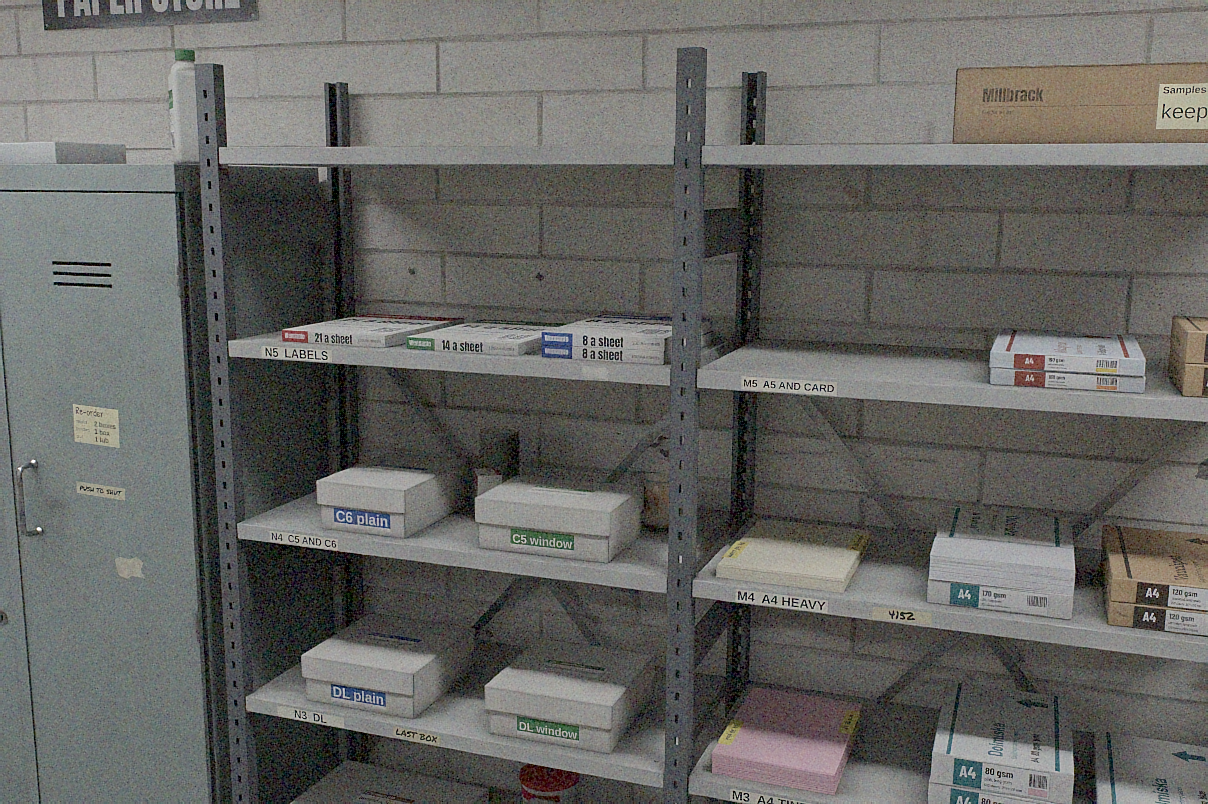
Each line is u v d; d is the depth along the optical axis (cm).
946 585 185.8
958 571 184.6
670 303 239.9
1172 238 206.6
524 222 248.1
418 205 255.9
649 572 201.0
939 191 218.7
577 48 238.0
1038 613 181.5
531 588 261.7
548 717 213.9
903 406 227.2
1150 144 163.4
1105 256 210.7
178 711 238.0
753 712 220.4
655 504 222.8
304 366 259.5
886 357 206.3
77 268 228.6
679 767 203.6
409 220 257.3
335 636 240.5
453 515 234.6
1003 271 217.5
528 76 242.5
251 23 262.8
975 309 219.8
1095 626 177.8
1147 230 207.7
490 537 212.3
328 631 275.6
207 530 232.8
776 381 186.9
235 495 227.4
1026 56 209.9
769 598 193.2
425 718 225.2
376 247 261.1
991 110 172.0
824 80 222.4
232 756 237.7
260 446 246.8
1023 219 214.4
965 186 217.0
